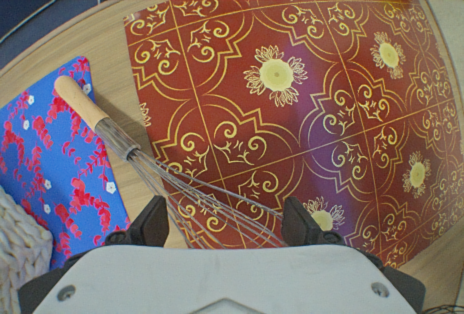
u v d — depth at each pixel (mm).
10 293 88
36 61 142
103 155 153
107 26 147
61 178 150
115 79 151
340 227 168
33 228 134
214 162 158
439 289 195
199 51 152
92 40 147
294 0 155
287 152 161
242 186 160
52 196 150
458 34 170
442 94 172
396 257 177
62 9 352
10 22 297
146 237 81
